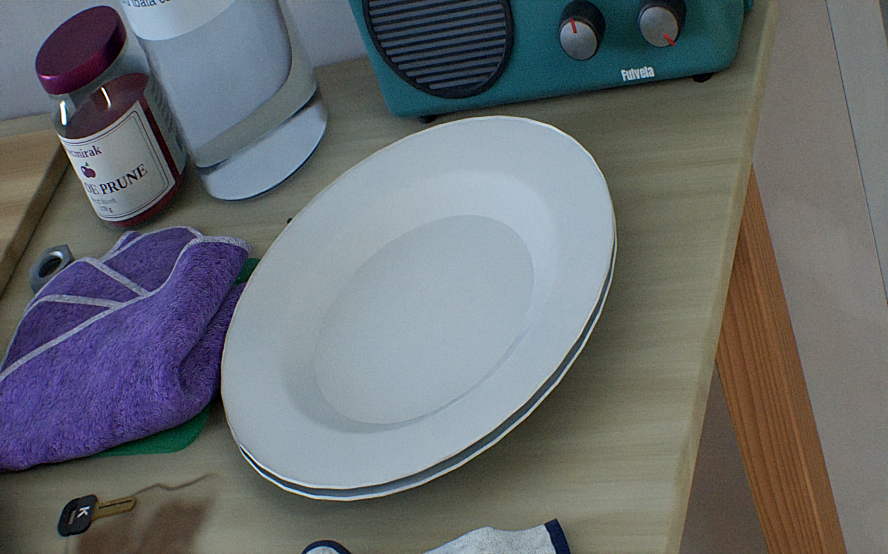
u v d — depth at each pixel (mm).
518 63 1016
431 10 1012
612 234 885
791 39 1081
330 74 1160
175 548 906
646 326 875
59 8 1266
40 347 1022
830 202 1145
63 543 946
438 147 1003
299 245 994
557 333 855
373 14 1027
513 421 835
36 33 1289
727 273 894
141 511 937
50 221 1180
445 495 853
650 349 863
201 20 1023
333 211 1003
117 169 1098
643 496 800
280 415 902
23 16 1283
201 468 942
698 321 862
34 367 1018
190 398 949
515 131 981
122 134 1088
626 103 1006
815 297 1196
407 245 979
